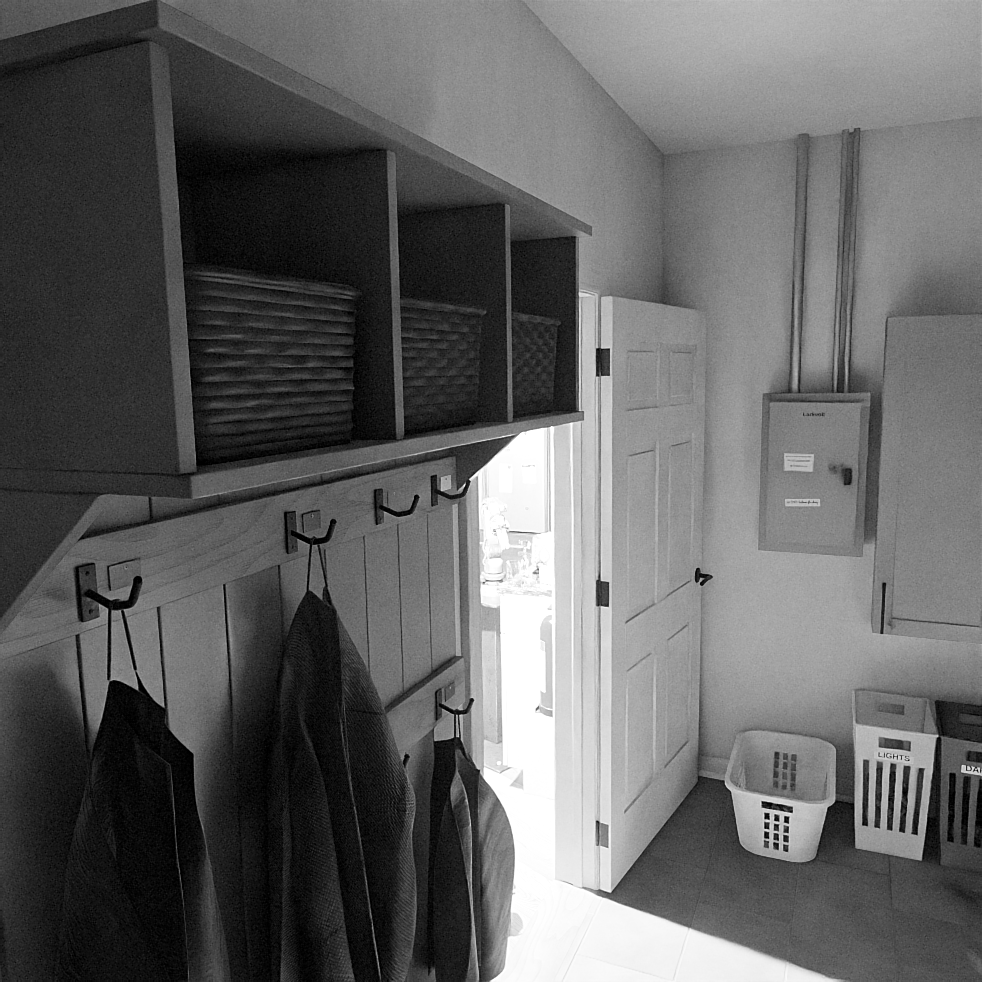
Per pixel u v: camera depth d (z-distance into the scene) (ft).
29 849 2.758
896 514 10.016
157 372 2.092
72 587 2.801
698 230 11.176
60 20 2.801
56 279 2.191
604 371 8.600
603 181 8.670
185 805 2.869
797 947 8.505
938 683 10.732
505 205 3.947
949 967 8.186
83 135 2.084
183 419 2.111
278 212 3.174
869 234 10.352
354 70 4.407
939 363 9.636
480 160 5.890
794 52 7.648
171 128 2.035
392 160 2.989
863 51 7.653
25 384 2.294
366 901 3.853
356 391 3.141
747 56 7.727
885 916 8.959
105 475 2.216
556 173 7.345
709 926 8.849
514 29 6.352
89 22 1.977
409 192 3.684
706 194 11.071
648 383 9.427
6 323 2.291
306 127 2.691
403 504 4.847
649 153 10.451
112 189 2.070
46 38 2.039
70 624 2.800
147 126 1.998
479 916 5.505
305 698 3.870
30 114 2.148
